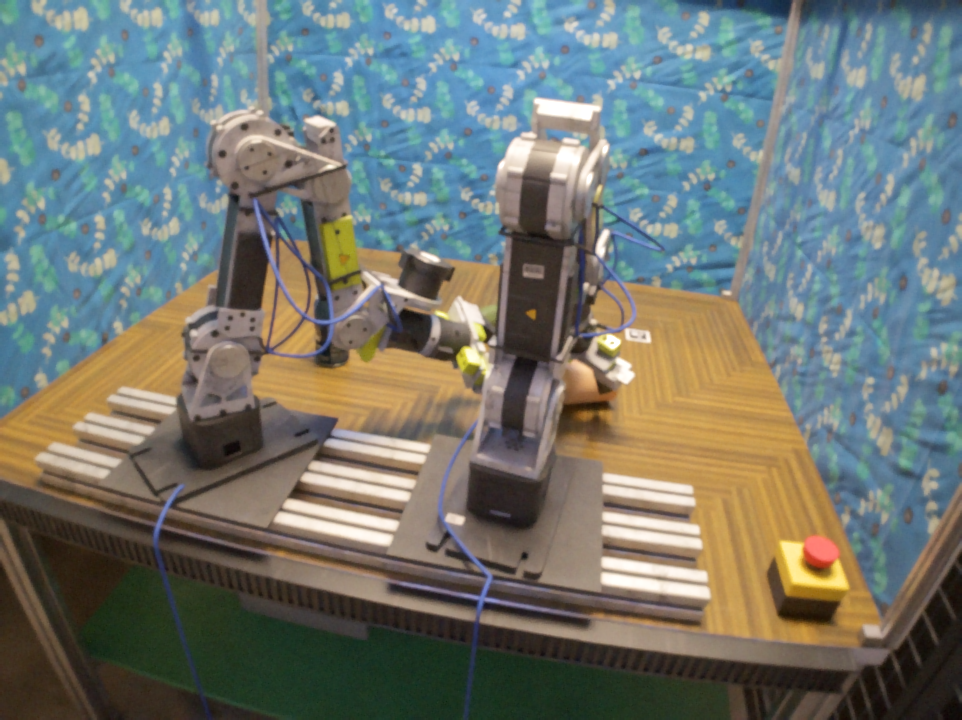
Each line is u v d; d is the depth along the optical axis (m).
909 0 0.745
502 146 1.470
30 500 0.723
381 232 1.617
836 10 1.015
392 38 1.404
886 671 0.930
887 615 0.606
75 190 0.956
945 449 0.590
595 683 1.077
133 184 1.101
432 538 0.665
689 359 1.211
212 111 1.316
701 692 1.062
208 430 0.709
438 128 1.477
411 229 1.599
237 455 0.752
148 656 1.037
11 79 0.782
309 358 1.107
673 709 1.030
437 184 1.537
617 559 0.724
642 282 1.552
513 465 0.668
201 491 0.705
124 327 1.139
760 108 1.327
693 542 0.704
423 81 1.435
